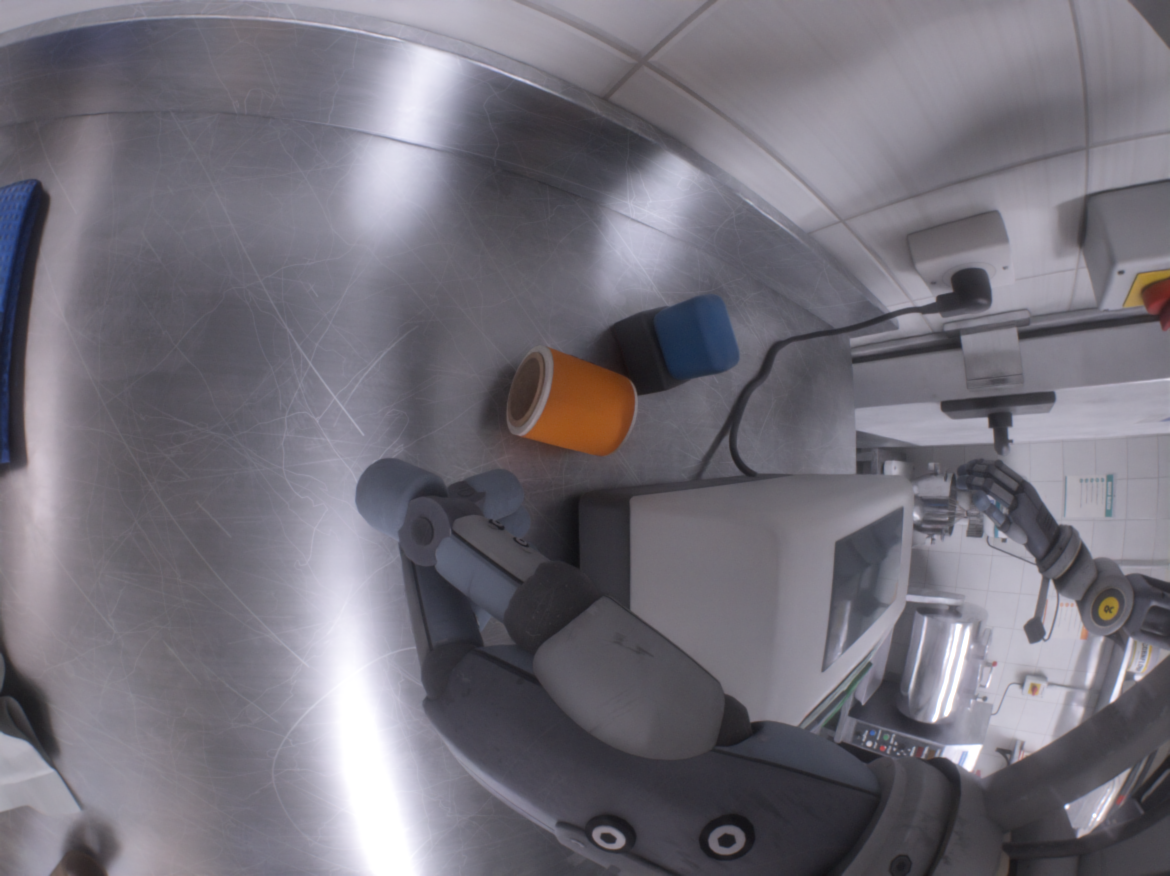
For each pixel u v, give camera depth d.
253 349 0.146
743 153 0.203
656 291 0.273
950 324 0.379
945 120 0.128
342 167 0.166
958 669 1.183
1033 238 0.183
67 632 0.078
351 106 0.148
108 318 0.103
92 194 0.088
